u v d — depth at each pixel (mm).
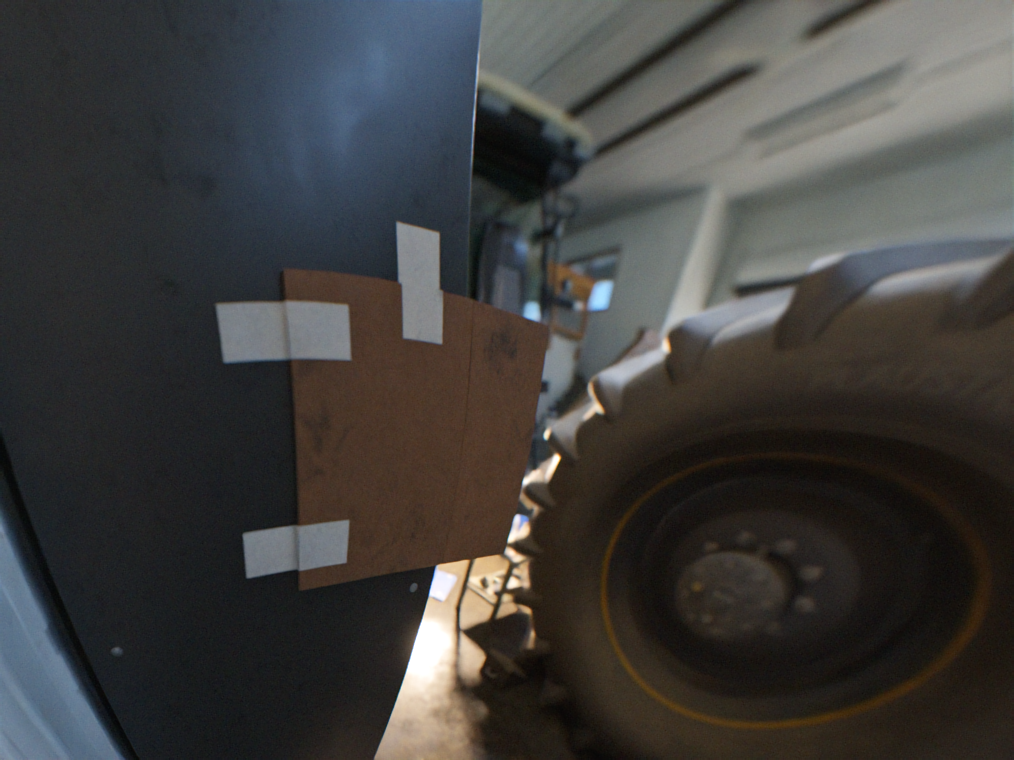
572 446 759
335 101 87
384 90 80
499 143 792
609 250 2443
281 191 130
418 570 374
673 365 367
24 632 317
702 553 565
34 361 185
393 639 440
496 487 312
